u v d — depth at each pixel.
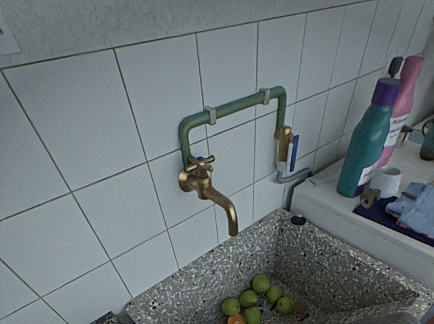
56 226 0.442
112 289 0.601
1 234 0.396
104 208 0.481
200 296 0.812
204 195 0.543
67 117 0.370
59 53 0.332
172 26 0.397
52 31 0.317
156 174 0.512
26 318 0.499
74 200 0.438
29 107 0.338
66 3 0.312
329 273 0.852
